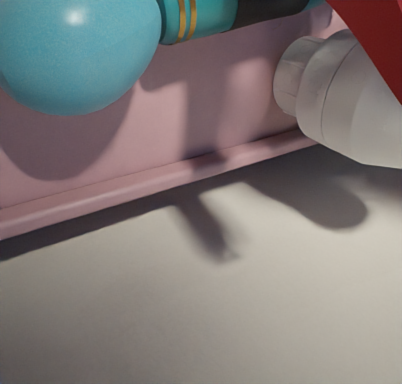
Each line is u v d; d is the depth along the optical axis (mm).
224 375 174
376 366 178
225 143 272
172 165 246
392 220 285
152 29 151
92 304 207
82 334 191
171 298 213
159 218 279
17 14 123
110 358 179
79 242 253
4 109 178
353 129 208
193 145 256
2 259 236
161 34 176
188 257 242
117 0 135
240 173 342
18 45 124
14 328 192
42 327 193
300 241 260
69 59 128
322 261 243
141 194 228
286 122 299
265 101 274
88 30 128
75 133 204
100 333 191
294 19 251
